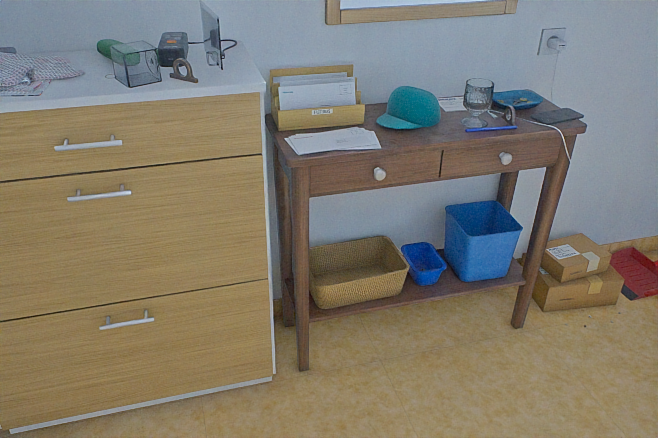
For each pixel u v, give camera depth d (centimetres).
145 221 148.5
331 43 175.9
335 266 208.6
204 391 190.4
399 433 179.5
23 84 131.9
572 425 183.1
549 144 177.6
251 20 166.3
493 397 191.7
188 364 176.3
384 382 196.3
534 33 192.6
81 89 132.8
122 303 159.1
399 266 200.5
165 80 138.7
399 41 181.4
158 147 139.6
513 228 203.8
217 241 157.2
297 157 155.4
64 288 152.0
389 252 207.4
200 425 181.0
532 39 193.5
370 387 194.4
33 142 131.3
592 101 212.9
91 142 134.8
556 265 222.2
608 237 251.7
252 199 153.6
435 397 191.3
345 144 161.3
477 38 188.0
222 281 164.3
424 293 200.6
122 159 138.8
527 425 182.8
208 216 152.7
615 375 200.6
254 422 182.2
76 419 181.8
